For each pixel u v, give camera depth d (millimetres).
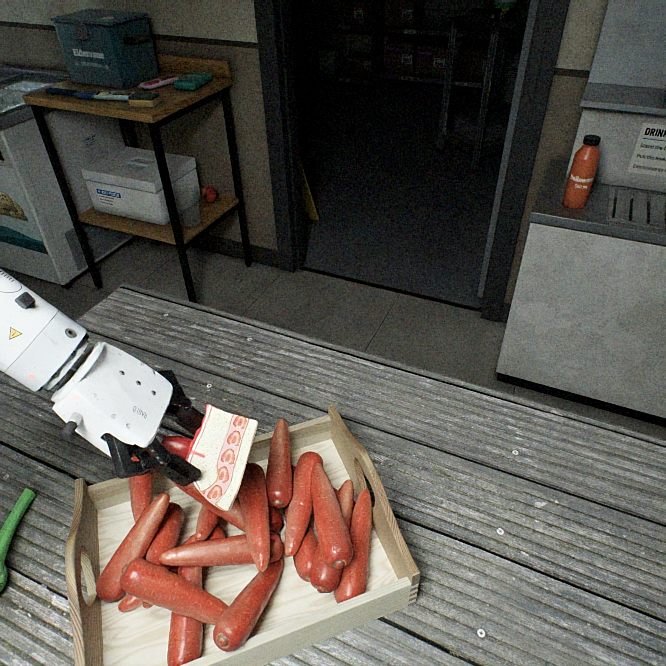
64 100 2007
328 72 5290
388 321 2391
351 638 686
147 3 2197
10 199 2298
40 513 833
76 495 761
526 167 1933
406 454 905
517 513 816
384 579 732
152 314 1218
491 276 2249
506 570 749
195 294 2380
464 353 2218
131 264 2801
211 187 2462
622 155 1657
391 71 5037
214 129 2418
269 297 2550
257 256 2757
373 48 4903
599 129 1642
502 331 2321
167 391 623
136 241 2983
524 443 917
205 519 736
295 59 5320
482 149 3541
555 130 1834
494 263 2208
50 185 2326
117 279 2695
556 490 845
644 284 1576
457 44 5017
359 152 3908
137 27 2069
